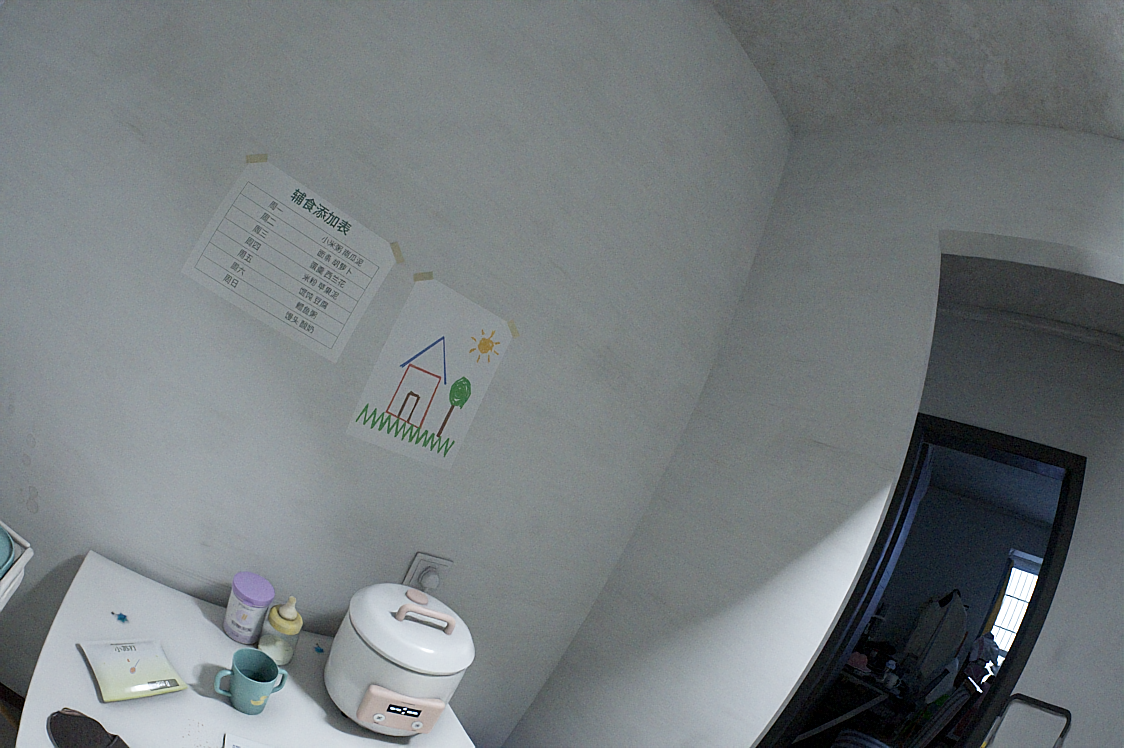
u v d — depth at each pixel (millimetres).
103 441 402
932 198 788
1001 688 653
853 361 853
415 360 696
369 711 445
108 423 406
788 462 883
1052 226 472
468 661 550
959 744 688
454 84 622
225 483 539
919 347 731
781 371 996
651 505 1110
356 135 557
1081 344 838
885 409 751
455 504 789
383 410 679
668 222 970
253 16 389
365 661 476
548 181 769
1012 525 2671
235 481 549
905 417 708
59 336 332
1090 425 735
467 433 778
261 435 567
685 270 1033
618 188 866
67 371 349
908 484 1431
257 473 570
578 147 790
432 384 721
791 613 716
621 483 1040
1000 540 2732
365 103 550
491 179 705
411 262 659
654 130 894
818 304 984
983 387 1254
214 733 288
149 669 283
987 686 2012
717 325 1150
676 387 1091
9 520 260
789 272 1093
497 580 881
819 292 994
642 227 925
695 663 804
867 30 706
